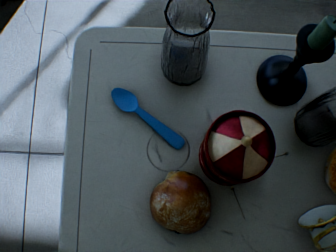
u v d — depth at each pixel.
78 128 0.699
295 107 0.706
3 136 1.447
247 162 0.554
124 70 0.719
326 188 0.678
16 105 1.470
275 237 0.662
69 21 1.534
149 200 0.675
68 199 0.675
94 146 0.693
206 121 0.701
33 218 1.390
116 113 0.704
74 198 0.676
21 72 1.494
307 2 1.551
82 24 1.531
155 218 0.635
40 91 1.480
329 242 0.611
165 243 0.661
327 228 0.607
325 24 0.476
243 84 0.714
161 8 1.543
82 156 0.689
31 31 1.527
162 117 0.702
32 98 1.475
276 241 0.661
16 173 1.421
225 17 1.536
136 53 0.725
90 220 0.669
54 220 1.389
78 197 0.676
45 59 1.504
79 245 0.661
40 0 1.553
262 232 0.664
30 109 1.467
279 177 0.682
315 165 0.686
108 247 0.660
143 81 0.715
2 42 1.519
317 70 0.719
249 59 0.723
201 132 0.697
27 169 1.432
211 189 0.679
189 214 0.613
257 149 0.554
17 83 1.486
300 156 0.689
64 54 1.507
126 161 0.688
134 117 0.703
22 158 1.432
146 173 0.684
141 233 0.665
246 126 0.564
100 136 0.696
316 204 0.673
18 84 1.485
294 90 0.697
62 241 0.662
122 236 0.664
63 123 1.456
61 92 1.479
